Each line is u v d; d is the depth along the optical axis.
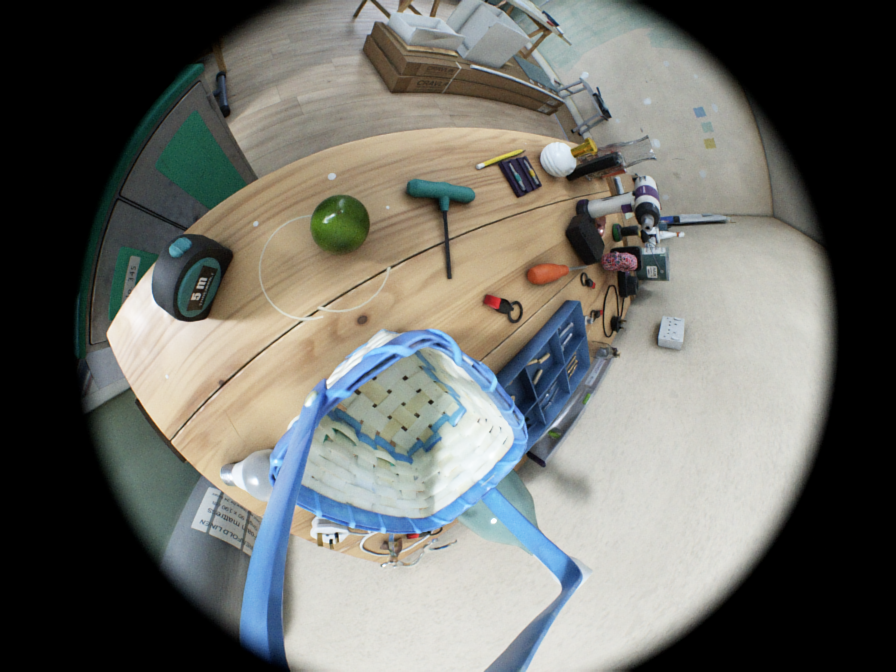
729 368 0.239
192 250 0.060
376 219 0.180
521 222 0.280
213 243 0.082
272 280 0.138
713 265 0.534
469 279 0.247
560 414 0.413
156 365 0.064
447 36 0.361
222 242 0.101
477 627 0.113
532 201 0.287
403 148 0.174
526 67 0.792
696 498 0.129
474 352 0.268
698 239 0.803
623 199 0.268
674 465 0.211
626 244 0.591
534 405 0.339
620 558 0.139
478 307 0.260
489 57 0.552
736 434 0.138
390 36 0.315
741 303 0.300
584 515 0.247
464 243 0.236
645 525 0.161
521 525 0.125
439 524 0.145
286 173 0.120
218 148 0.102
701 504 0.112
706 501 0.108
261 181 0.108
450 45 0.439
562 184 0.330
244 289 0.124
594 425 0.408
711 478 0.131
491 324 0.276
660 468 0.228
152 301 0.057
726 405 0.196
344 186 0.155
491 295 0.258
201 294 0.082
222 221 0.096
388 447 0.206
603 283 0.473
